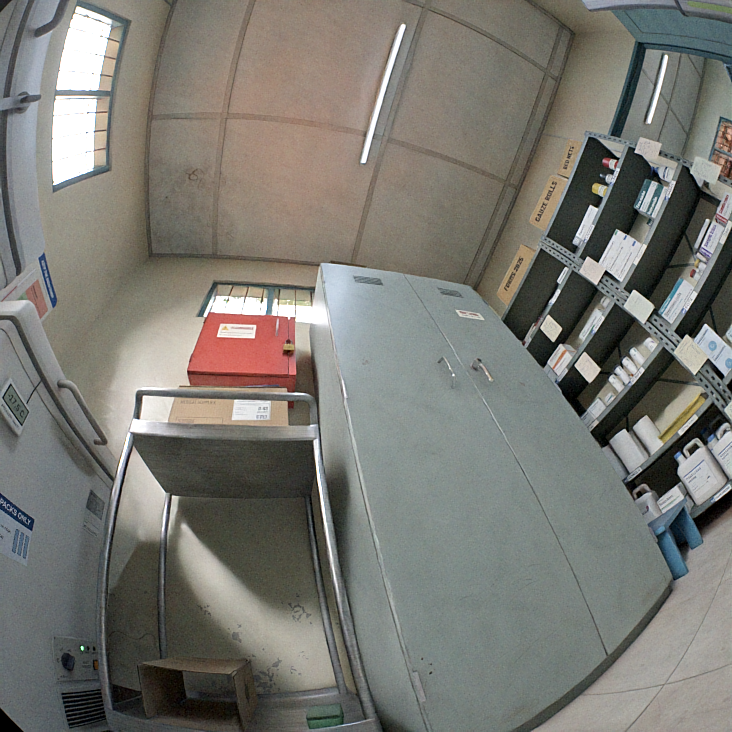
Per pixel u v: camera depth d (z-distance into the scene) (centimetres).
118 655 33.3
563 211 157.7
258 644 54.8
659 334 98.8
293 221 217.5
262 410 76.8
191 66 111.9
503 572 49.0
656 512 90.7
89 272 114.6
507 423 85.3
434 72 154.6
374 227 237.4
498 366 108.9
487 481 67.0
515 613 41.8
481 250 273.0
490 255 276.1
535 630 38.7
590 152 129.6
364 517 57.6
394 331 108.2
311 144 179.7
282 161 183.1
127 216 145.1
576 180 143.0
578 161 131.9
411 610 40.8
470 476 67.2
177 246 201.3
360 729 23.9
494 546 53.6
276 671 49.7
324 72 143.5
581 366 142.0
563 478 72.6
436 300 139.7
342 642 61.7
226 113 145.5
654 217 95.9
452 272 285.4
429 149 199.2
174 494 78.0
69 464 41.0
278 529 85.2
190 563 66.6
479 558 51.0
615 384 125.3
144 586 54.5
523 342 197.2
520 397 97.3
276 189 196.5
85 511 43.3
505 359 114.5
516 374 108.2
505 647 35.9
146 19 57.6
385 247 252.4
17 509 21.0
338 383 84.9
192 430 62.3
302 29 115.8
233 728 21.0
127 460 51.1
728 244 66.7
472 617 40.8
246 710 26.6
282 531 85.1
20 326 27.1
